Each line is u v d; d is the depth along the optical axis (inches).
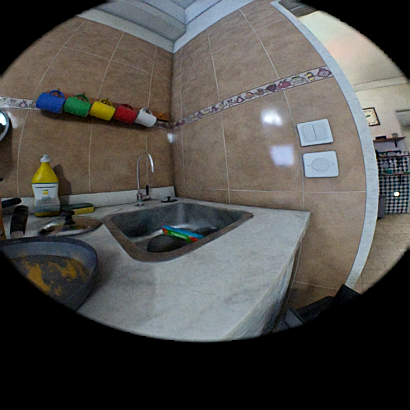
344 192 10.94
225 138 21.09
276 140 15.96
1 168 10.38
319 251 11.56
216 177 22.13
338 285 8.84
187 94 27.71
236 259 6.28
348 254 9.44
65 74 15.88
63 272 3.92
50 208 12.23
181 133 28.48
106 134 21.37
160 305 3.13
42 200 11.75
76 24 14.29
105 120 21.30
